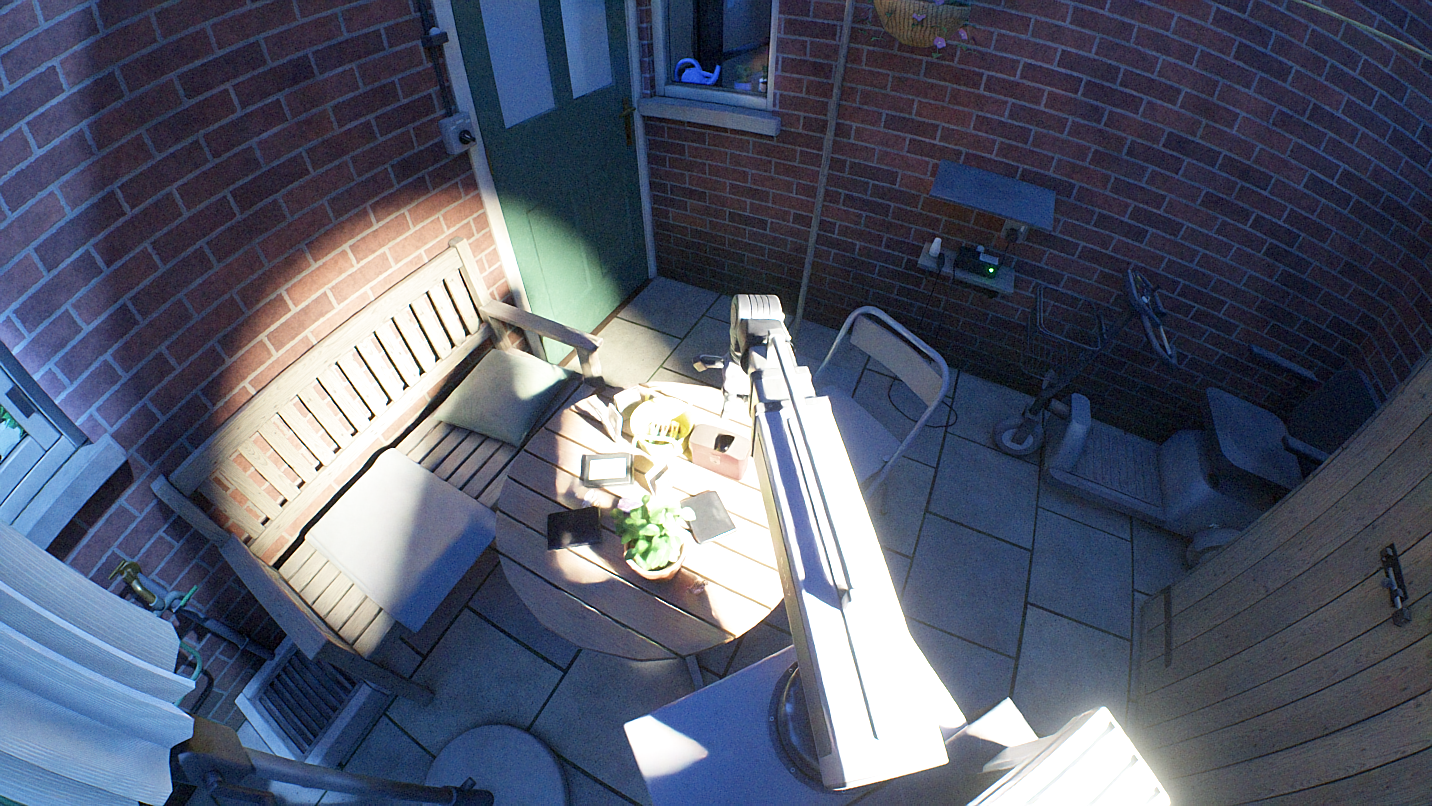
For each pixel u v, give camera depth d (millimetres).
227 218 926
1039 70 1438
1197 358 1776
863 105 1817
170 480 919
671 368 2425
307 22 894
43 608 217
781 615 1637
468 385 1619
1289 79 992
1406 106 758
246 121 876
